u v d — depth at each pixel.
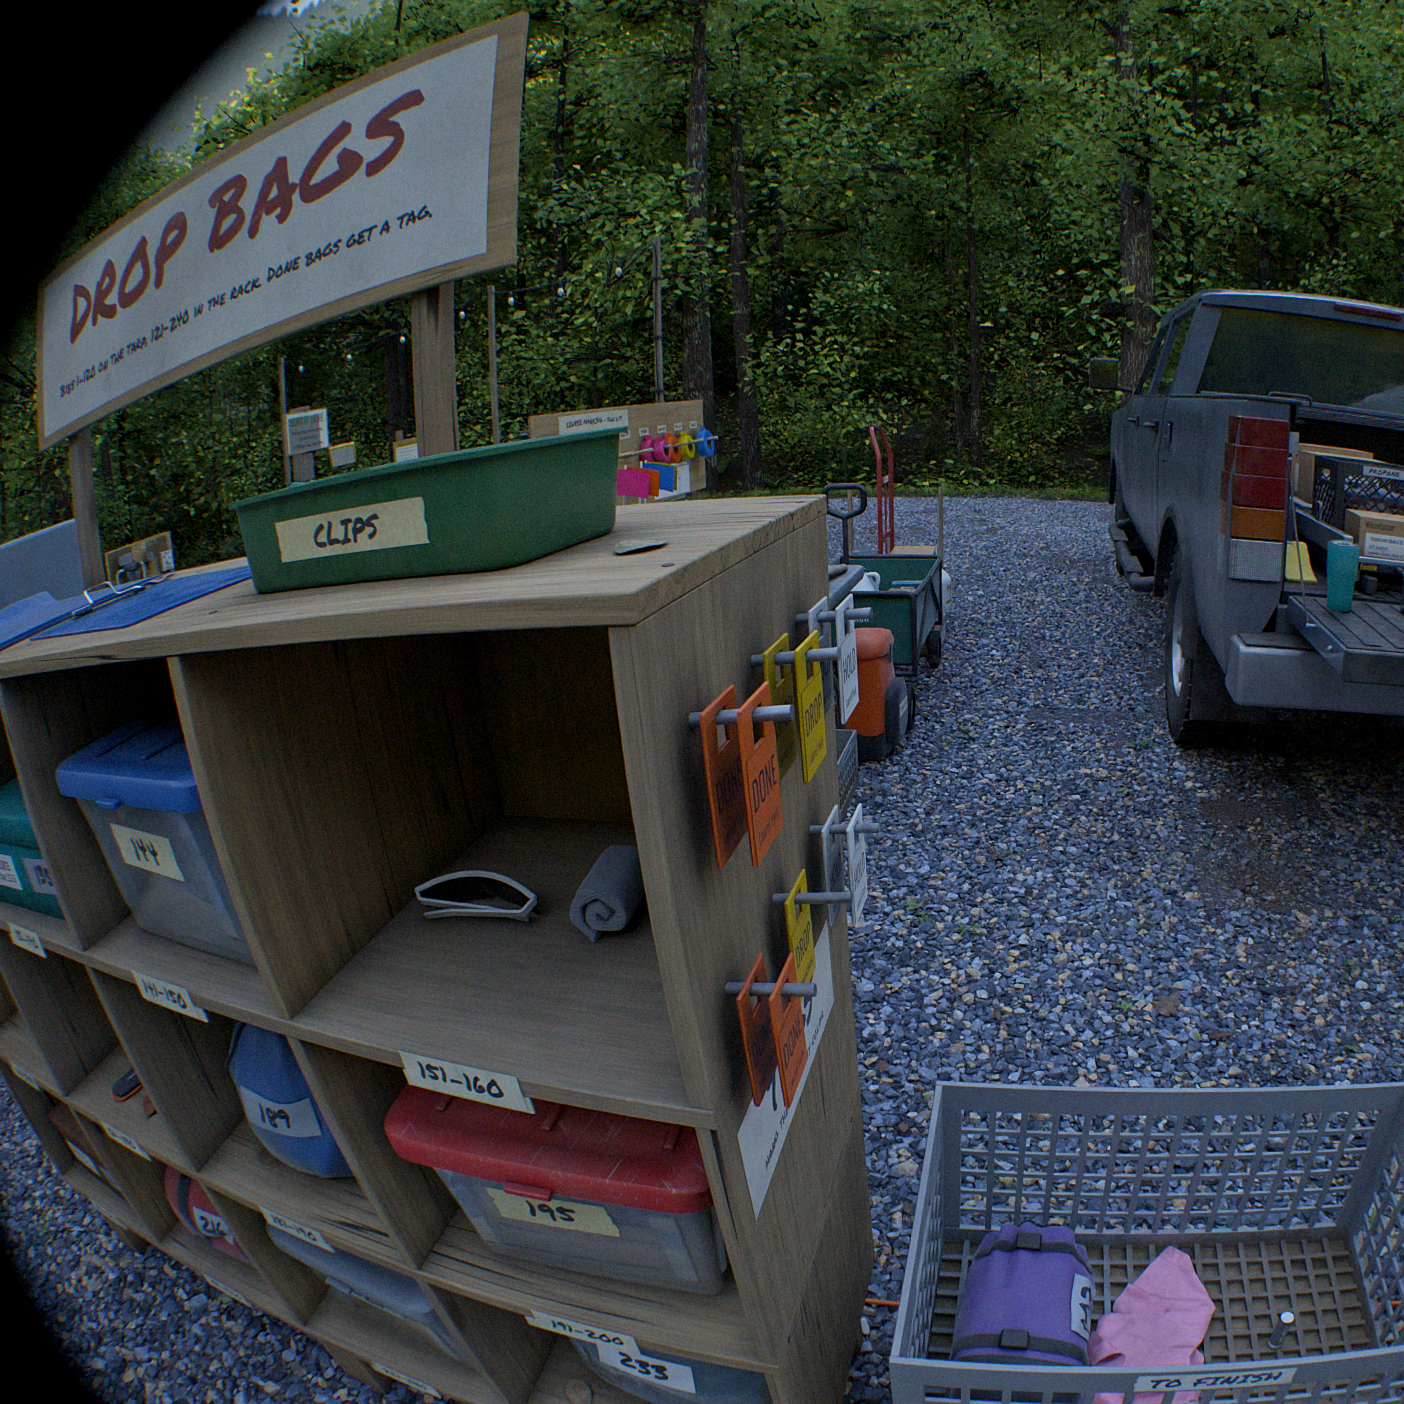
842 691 0.740
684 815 0.528
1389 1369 0.659
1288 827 2.962
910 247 21.015
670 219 11.715
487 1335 0.878
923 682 4.393
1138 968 2.273
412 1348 0.979
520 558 0.541
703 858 0.561
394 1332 0.997
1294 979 2.190
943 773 3.409
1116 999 2.159
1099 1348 0.938
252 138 0.638
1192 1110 1.019
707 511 0.739
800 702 0.618
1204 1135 1.036
